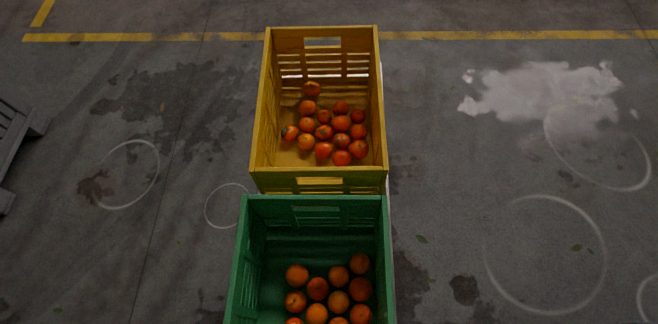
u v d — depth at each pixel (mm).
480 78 2203
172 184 1908
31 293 1661
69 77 2271
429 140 2004
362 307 878
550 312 1581
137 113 2129
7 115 1852
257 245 909
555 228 1757
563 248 1711
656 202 1809
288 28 1046
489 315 1580
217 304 1623
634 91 2135
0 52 2384
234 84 2218
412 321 1575
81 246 1760
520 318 1572
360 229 1014
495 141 1993
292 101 1229
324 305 922
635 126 2021
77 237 1782
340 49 1118
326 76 1244
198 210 1836
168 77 2255
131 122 2100
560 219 1777
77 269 1709
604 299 1602
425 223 1781
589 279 1643
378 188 934
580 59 2259
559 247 1713
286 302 889
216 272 1690
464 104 2114
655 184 1855
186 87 2215
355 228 1007
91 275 1694
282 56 1149
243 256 782
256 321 901
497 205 1818
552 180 1876
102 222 1816
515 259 1691
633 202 1811
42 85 2244
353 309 881
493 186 1867
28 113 1964
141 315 1608
